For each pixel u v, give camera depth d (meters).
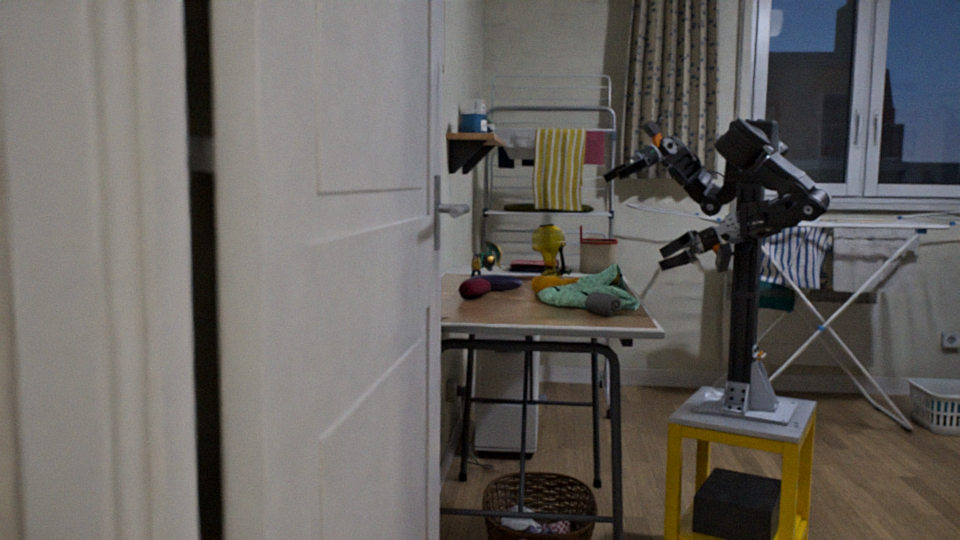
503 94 4.101
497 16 4.060
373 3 0.965
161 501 0.547
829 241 3.576
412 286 1.229
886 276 3.445
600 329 1.684
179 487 0.566
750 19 3.942
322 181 0.792
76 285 0.490
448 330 1.715
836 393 4.083
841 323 3.975
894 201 4.044
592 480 2.862
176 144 0.573
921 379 3.660
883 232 3.423
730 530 2.057
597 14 4.011
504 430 3.034
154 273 0.529
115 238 0.497
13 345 0.512
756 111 4.039
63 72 0.476
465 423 2.811
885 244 3.427
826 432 3.443
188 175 0.811
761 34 3.995
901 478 2.917
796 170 1.876
